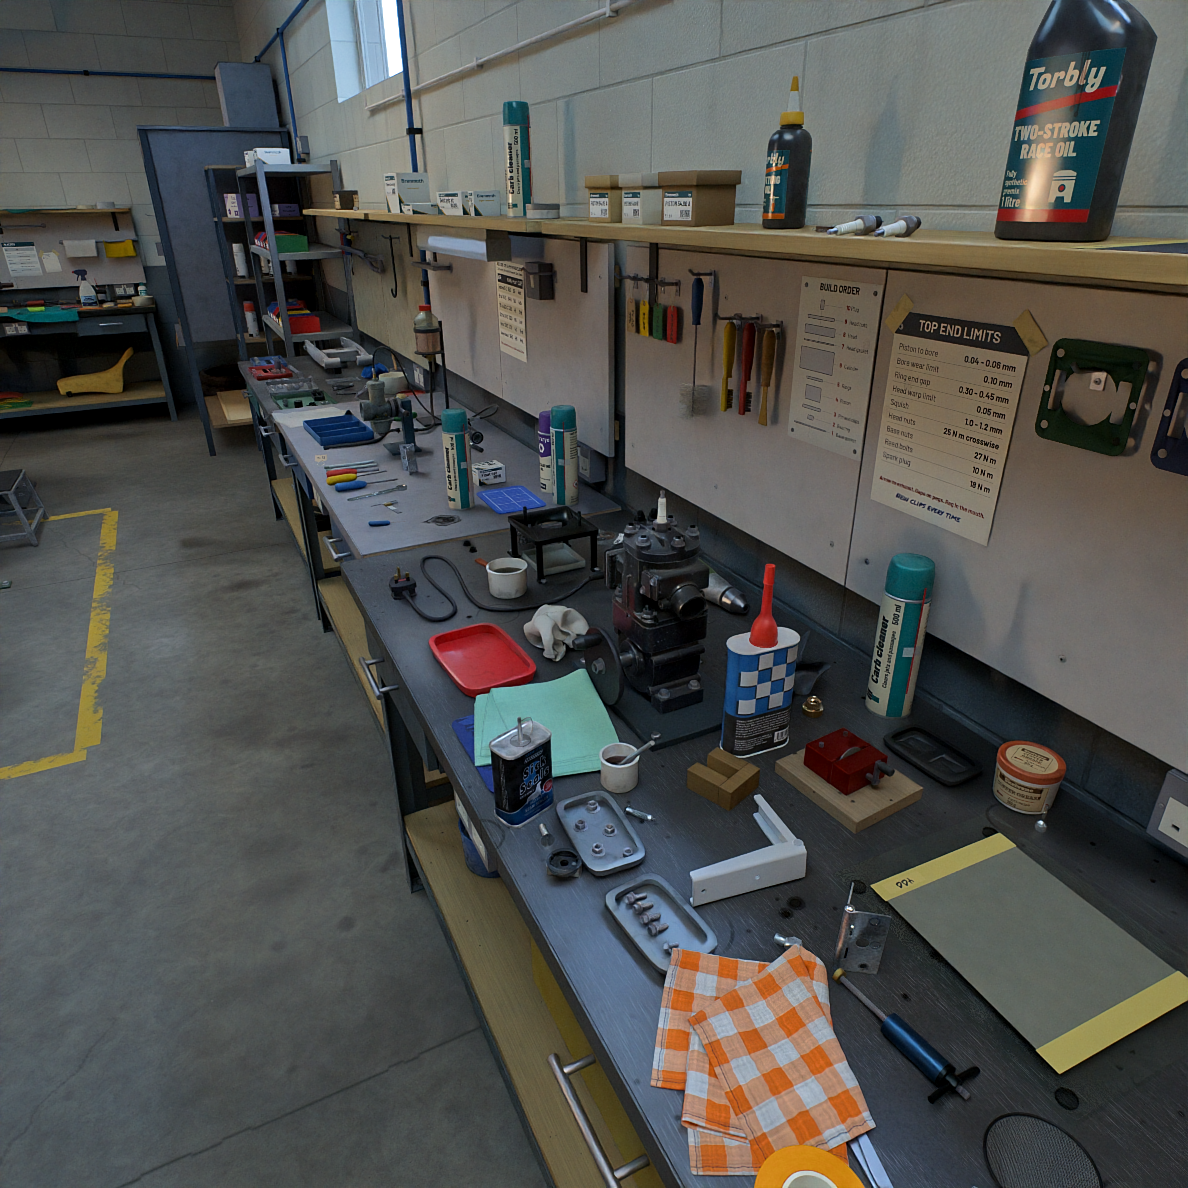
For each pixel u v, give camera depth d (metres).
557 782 1.079
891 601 1.130
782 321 1.328
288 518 3.920
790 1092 0.690
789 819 1.009
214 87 6.399
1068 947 0.816
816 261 1.281
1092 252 0.681
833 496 1.305
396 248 3.344
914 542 1.172
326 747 2.645
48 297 6.445
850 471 1.259
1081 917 0.850
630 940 0.849
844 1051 0.736
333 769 2.542
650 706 1.215
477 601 1.549
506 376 2.510
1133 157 0.845
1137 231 0.856
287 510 4.021
